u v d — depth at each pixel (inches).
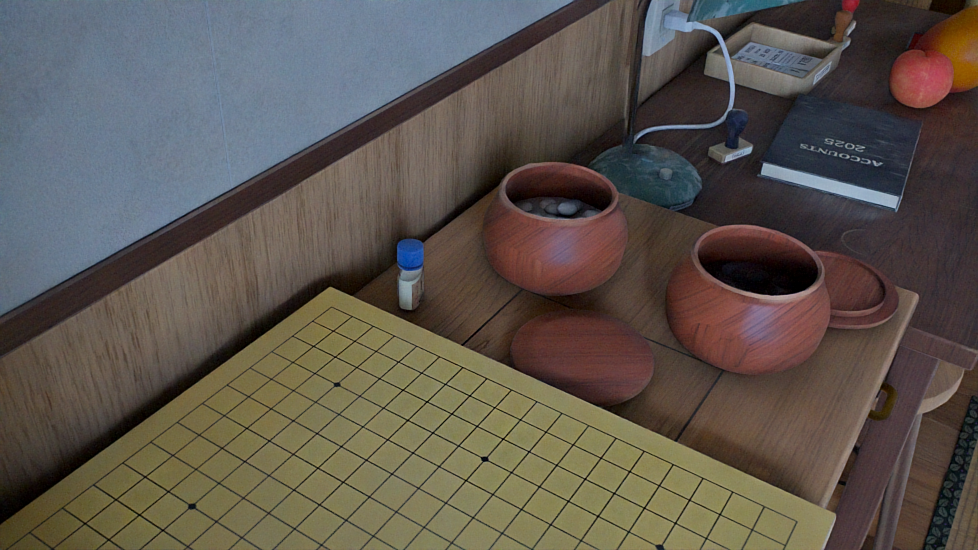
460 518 22.94
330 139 29.36
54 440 24.00
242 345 29.23
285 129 27.61
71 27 20.47
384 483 23.75
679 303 29.03
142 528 22.29
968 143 49.24
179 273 25.77
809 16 64.34
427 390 26.65
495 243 31.57
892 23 63.91
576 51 42.55
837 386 29.37
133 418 26.20
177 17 22.83
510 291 32.74
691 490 24.01
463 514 23.05
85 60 21.05
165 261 25.19
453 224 36.15
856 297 32.25
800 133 47.38
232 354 28.96
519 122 40.14
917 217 42.75
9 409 22.46
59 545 21.79
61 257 22.35
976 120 51.63
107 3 21.03
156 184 24.09
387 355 27.82
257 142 26.77
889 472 40.32
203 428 25.05
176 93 23.62
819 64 53.67
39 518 22.40
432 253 34.46
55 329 22.81
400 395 26.44
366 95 30.40
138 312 24.97
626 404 28.28
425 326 30.93
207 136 25.03
